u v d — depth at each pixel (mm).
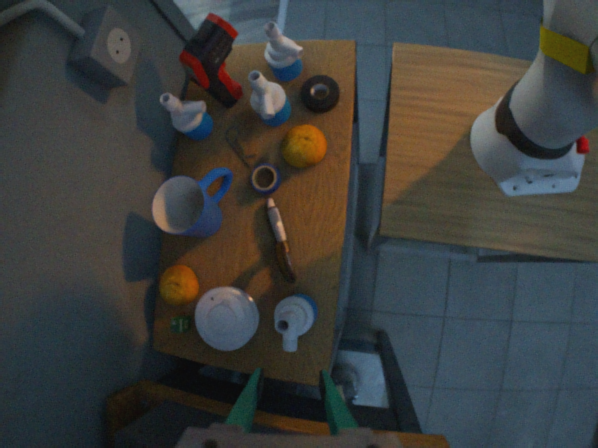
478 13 1308
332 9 1474
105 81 404
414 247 1268
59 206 376
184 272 551
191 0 1683
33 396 324
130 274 534
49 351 359
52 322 367
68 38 343
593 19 180
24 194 320
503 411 1094
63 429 366
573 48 220
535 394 1070
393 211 531
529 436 1045
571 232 455
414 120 540
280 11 1534
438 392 1171
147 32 497
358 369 1071
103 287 468
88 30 346
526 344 1112
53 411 354
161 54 548
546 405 1049
